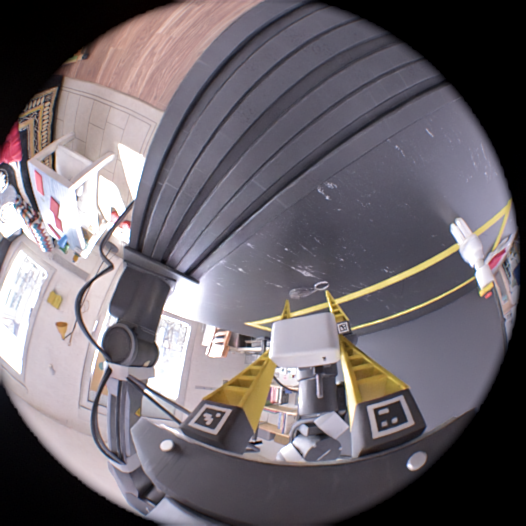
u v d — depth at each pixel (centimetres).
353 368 6.4
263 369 9.2
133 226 15.8
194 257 19.7
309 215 17.5
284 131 7.7
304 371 18.8
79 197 78.7
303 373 18.7
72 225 69.0
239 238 16.2
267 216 13.6
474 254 7.1
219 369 218.5
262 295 36.1
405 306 37.4
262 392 8.0
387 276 25.2
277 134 8.0
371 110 5.0
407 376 40.6
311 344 9.1
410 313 43.3
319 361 9.6
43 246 87.2
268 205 12.7
